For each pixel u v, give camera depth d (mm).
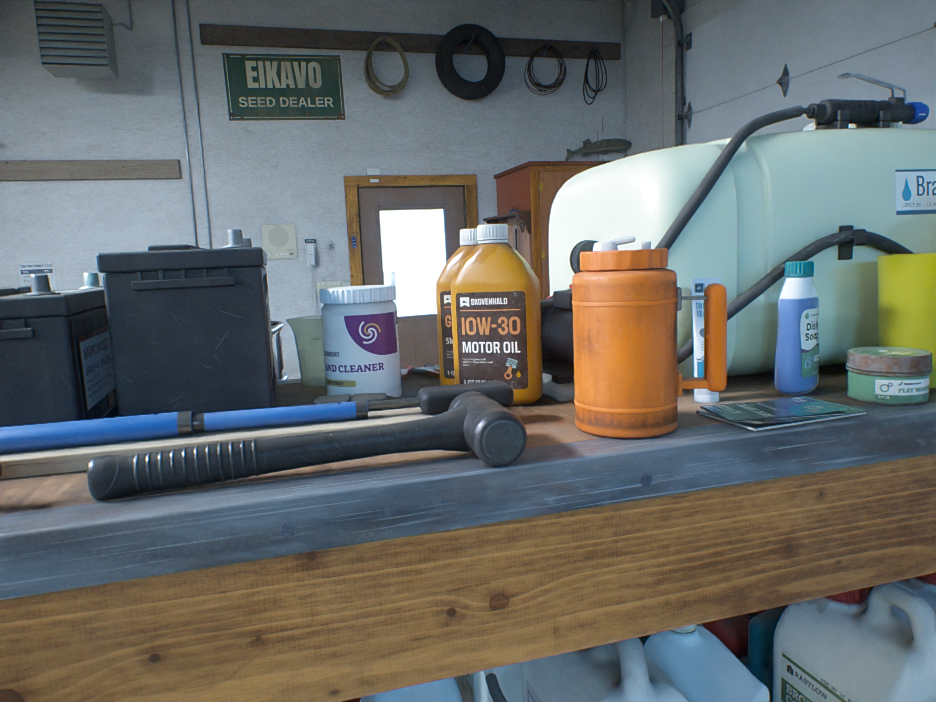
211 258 763
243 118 5330
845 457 715
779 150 899
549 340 936
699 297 689
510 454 606
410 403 747
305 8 5363
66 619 527
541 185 5168
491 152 5917
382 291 889
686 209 838
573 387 951
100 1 4973
